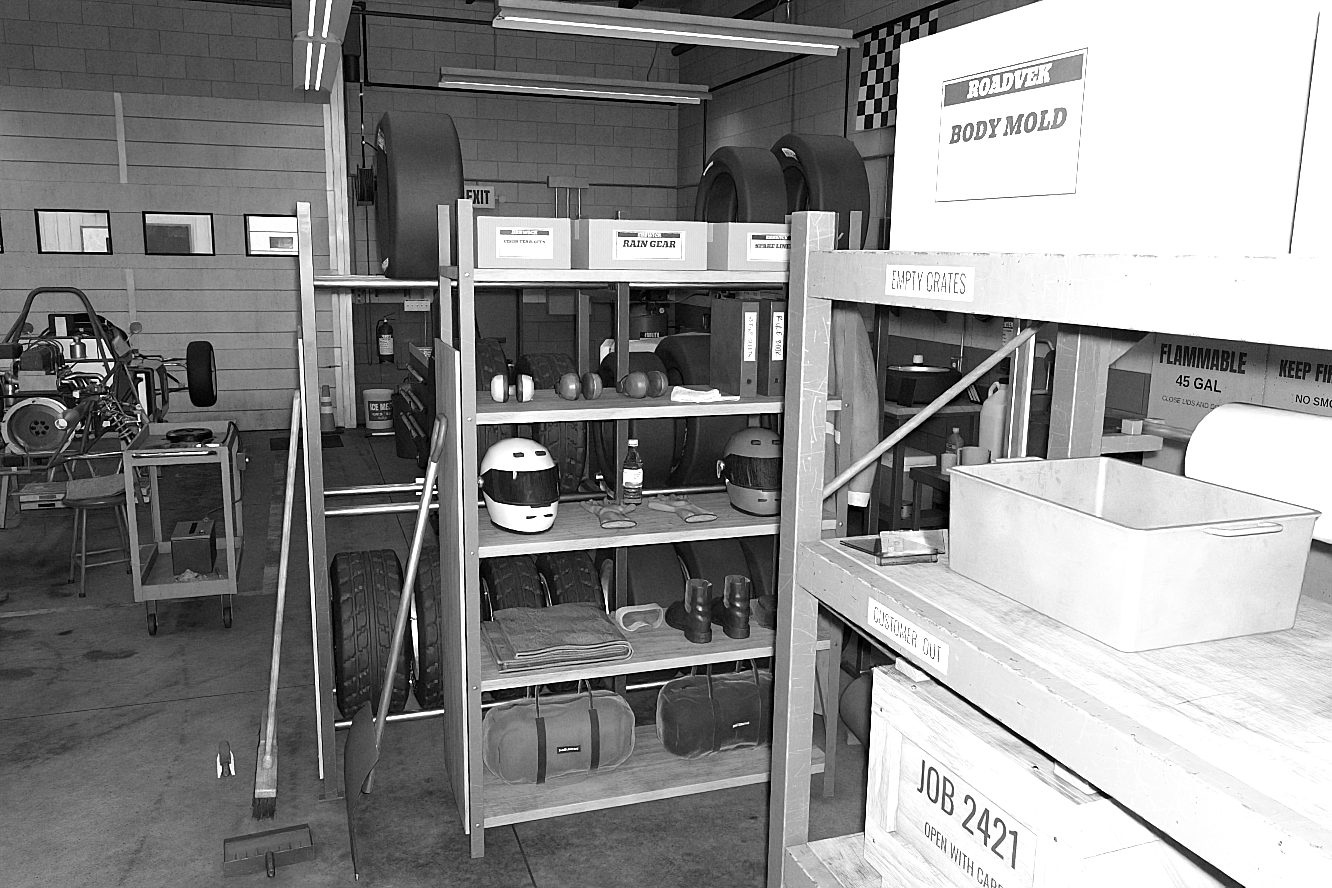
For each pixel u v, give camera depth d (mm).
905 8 6946
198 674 4370
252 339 9956
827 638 3374
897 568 1603
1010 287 1194
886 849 1694
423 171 3145
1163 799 1012
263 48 9695
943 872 1583
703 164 10297
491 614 3594
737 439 3359
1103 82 1181
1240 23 1132
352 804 2959
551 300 10851
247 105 9675
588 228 2960
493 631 3298
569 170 10827
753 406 3125
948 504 6604
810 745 1830
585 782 3294
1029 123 1296
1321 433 1641
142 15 9330
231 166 9722
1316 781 967
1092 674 1207
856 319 3184
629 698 4201
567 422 3459
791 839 1852
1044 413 5248
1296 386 3808
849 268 1540
